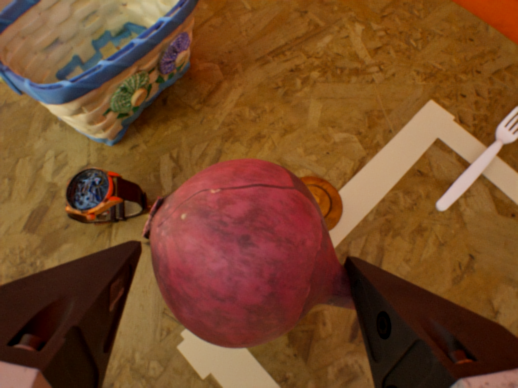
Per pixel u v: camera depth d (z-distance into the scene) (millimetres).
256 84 341
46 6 261
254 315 88
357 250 266
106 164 304
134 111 292
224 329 89
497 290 249
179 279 89
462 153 303
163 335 241
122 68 218
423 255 263
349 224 275
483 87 339
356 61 353
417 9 395
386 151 304
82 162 305
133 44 217
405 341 75
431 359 65
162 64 266
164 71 276
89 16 306
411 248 266
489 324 77
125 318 246
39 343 53
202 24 383
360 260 115
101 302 74
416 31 376
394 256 264
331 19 384
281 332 98
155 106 331
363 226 275
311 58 356
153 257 103
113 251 98
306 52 360
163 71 275
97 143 314
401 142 308
